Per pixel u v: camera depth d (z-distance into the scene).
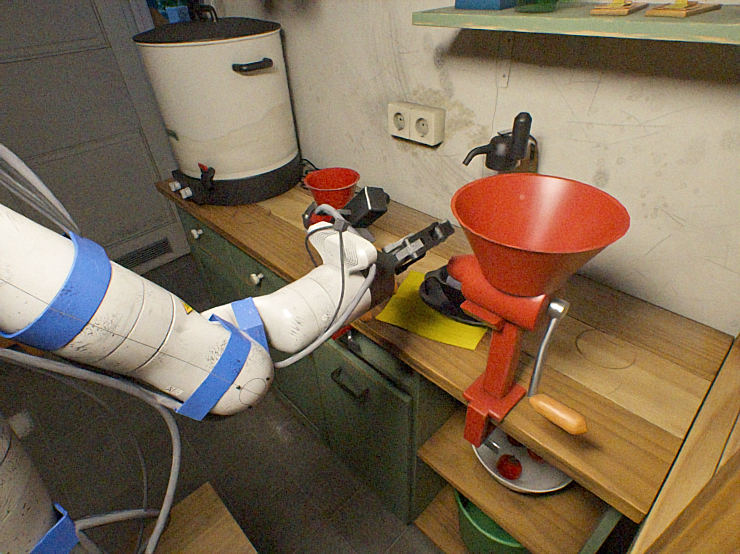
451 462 0.990
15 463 0.254
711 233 0.694
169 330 0.301
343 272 0.420
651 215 0.746
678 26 0.457
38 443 1.649
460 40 0.851
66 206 2.109
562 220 0.515
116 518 0.325
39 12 1.758
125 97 2.099
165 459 1.567
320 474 1.492
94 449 1.616
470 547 1.147
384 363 0.952
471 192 0.515
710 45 0.590
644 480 0.544
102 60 1.972
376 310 0.836
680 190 0.697
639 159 0.719
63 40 1.849
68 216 0.277
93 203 2.191
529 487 0.903
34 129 1.895
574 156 0.795
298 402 1.503
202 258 1.513
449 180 1.039
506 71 0.809
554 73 0.753
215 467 1.533
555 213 0.521
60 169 2.030
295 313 0.410
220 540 0.675
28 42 1.771
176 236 2.589
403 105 0.994
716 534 0.289
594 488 0.557
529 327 0.498
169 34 0.999
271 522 1.371
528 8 0.640
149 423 1.697
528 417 0.627
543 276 0.437
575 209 0.504
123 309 0.269
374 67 1.044
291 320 0.407
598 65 0.699
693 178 0.676
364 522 1.357
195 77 1.020
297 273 0.950
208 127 1.094
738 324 0.727
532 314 0.484
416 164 1.093
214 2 1.403
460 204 0.494
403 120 1.023
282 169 1.246
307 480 1.477
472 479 0.955
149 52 1.018
